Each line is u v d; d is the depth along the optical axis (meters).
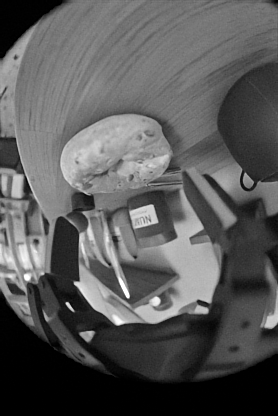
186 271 0.351
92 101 0.055
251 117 0.053
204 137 0.133
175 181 0.243
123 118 0.065
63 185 0.128
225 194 0.055
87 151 0.059
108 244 0.291
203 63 0.050
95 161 0.065
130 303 0.217
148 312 0.487
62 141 0.070
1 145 0.236
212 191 0.053
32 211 0.948
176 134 0.114
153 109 0.078
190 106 0.084
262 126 0.050
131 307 0.207
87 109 0.058
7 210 0.539
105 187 0.106
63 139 0.069
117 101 0.062
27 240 0.688
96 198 0.220
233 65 0.052
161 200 0.295
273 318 0.115
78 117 0.060
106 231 0.303
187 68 0.053
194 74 0.058
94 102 0.056
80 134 0.059
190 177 0.061
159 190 0.306
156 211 0.275
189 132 0.117
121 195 0.252
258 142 0.056
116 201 0.288
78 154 0.059
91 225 0.389
